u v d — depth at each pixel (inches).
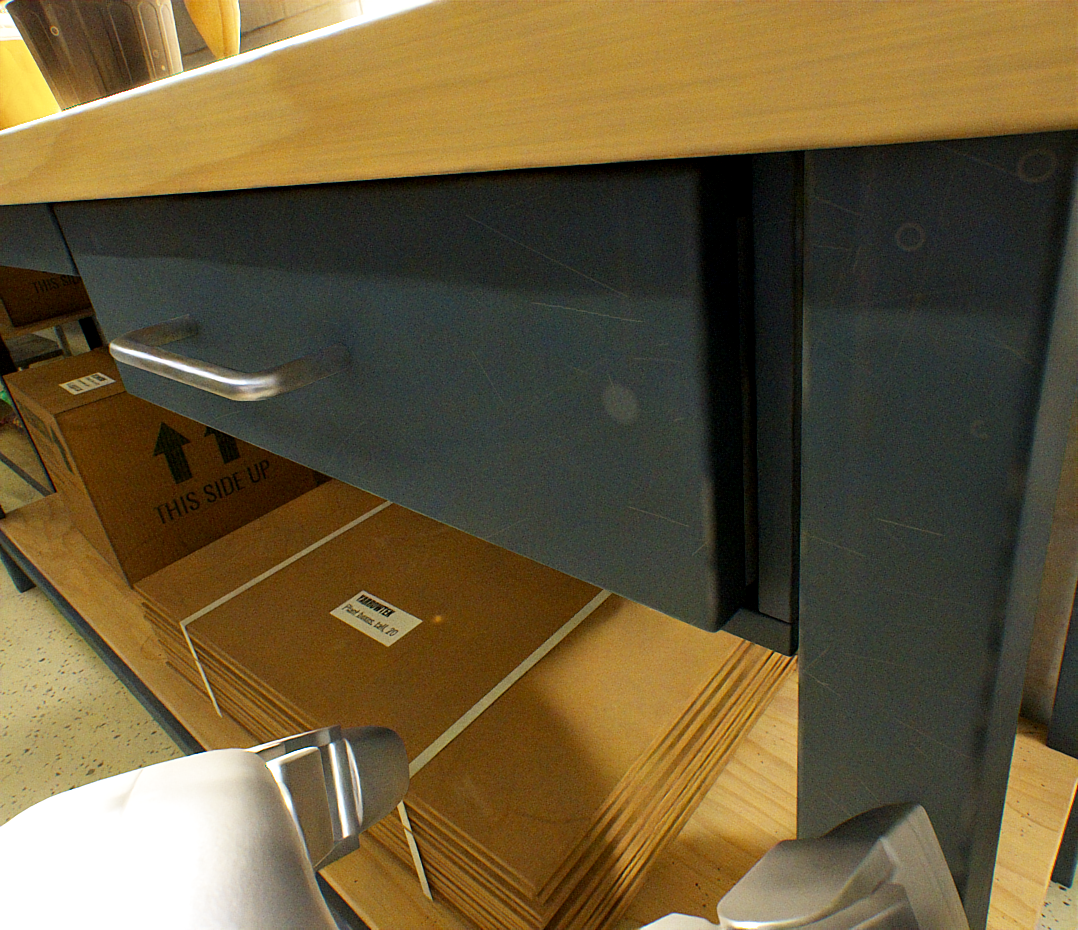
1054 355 4.79
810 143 3.88
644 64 4.30
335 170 6.77
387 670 29.97
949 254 4.68
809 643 6.71
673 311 6.38
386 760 7.00
